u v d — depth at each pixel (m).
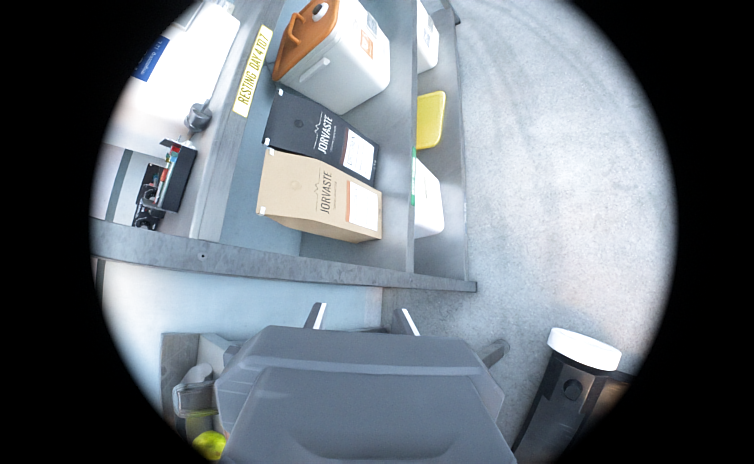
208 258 0.275
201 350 0.575
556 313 0.787
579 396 0.539
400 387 0.086
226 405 0.089
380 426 0.069
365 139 0.702
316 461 0.053
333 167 0.566
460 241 0.928
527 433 0.599
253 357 0.088
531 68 1.013
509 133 1.022
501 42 1.130
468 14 1.293
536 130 0.955
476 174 1.075
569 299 0.773
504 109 1.056
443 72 1.156
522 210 0.929
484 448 0.064
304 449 0.057
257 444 0.057
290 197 0.489
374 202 0.658
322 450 0.058
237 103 0.320
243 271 0.305
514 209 0.948
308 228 0.564
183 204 0.314
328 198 0.533
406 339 0.113
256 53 0.346
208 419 0.465
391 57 0.815
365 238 0.661
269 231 0.816
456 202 0.973
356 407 0.075
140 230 0.224
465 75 1.220
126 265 0.506
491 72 1.132
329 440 0.062
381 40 0.787
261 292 0.771
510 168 0.990
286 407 0.071
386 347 0.105
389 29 0.862
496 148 1.044
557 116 0.913
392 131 0.730
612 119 0.787
